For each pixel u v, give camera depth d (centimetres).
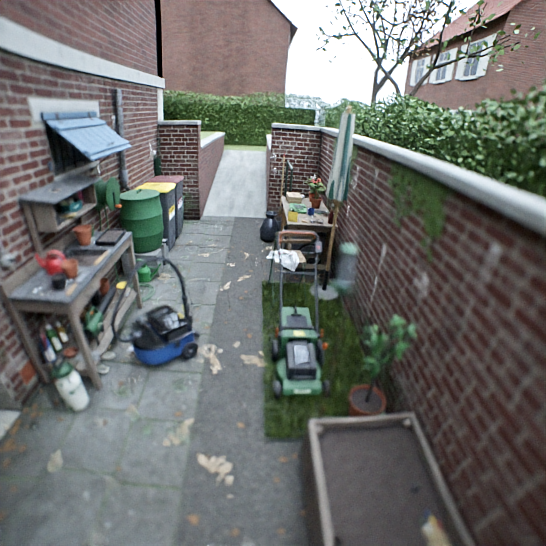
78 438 180.5
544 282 93.5
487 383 119.1
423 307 182.9
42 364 209.9
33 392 204.4
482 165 267.6
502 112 240.0
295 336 256.4
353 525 124.1
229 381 245.4
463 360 138.9
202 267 409.9
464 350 138.3
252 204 637.5
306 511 156.4
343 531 121.4
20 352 192.7
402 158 205.1
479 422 120.5
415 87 705.8
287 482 173.2
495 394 113.1
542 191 182.0
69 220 220.6
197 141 501.3
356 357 275.7
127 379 233.7
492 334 119.4
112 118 318.6
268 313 328.5
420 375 179.1
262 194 675.0
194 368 253.7
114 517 142.6
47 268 201.1
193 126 488.7
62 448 172.2
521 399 99.6
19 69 177.7
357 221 318.7
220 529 144.6
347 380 250.8
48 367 208.0
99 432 187.5
